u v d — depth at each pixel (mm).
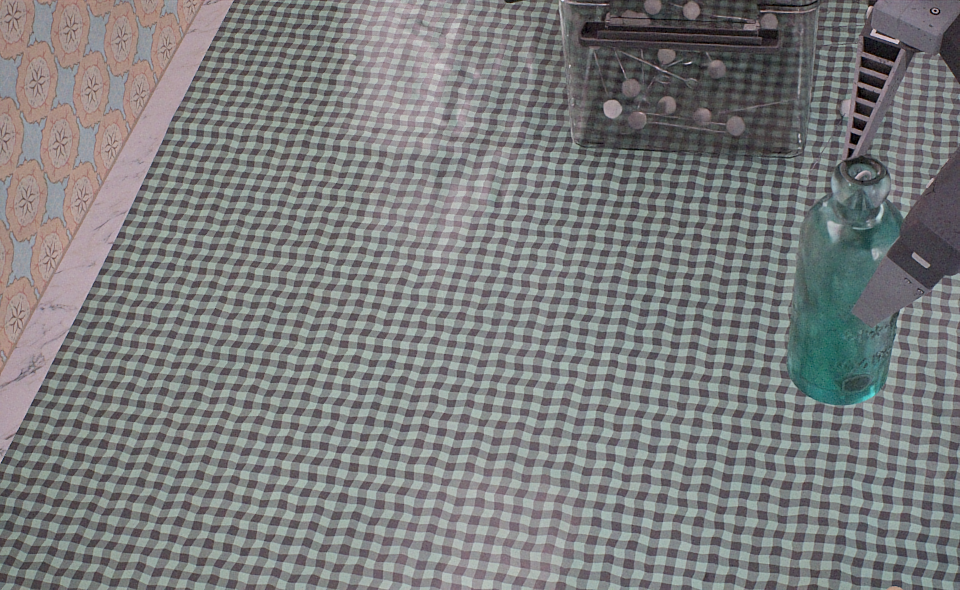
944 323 1290
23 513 1246
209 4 1646
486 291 1355
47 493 1257
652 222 1390
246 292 1378
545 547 1186
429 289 1362
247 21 1620
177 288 1388
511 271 1368
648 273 1353
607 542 1185
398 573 1183
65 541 1226
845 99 1471
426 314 1344
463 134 1482
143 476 1260
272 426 1281
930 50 760
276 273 1390
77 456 1279
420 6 1611
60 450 1284
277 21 1616
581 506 1206
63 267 1418
